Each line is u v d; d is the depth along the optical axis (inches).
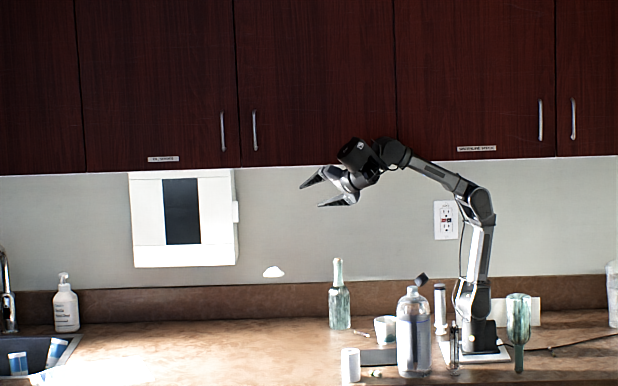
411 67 142.31
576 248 158.61
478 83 142.36
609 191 157.18
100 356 150.13
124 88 143.88
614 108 142.32
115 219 160.05
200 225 155.47
